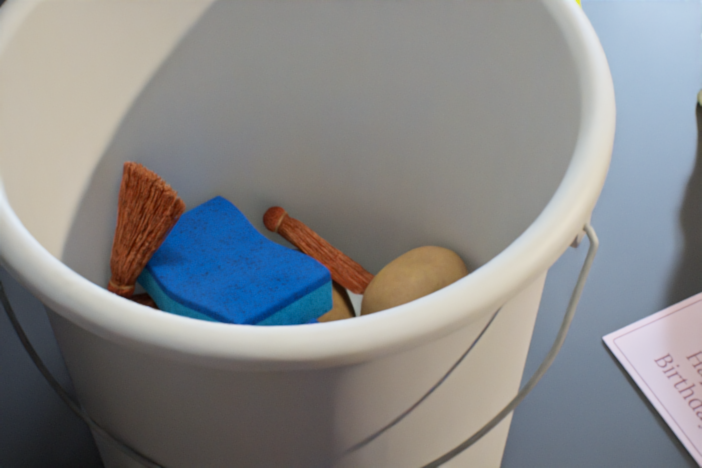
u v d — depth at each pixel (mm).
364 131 979
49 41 852
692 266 1080
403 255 979
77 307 712
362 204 1017
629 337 1042
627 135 1154
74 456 994
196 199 999
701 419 1002
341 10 925
